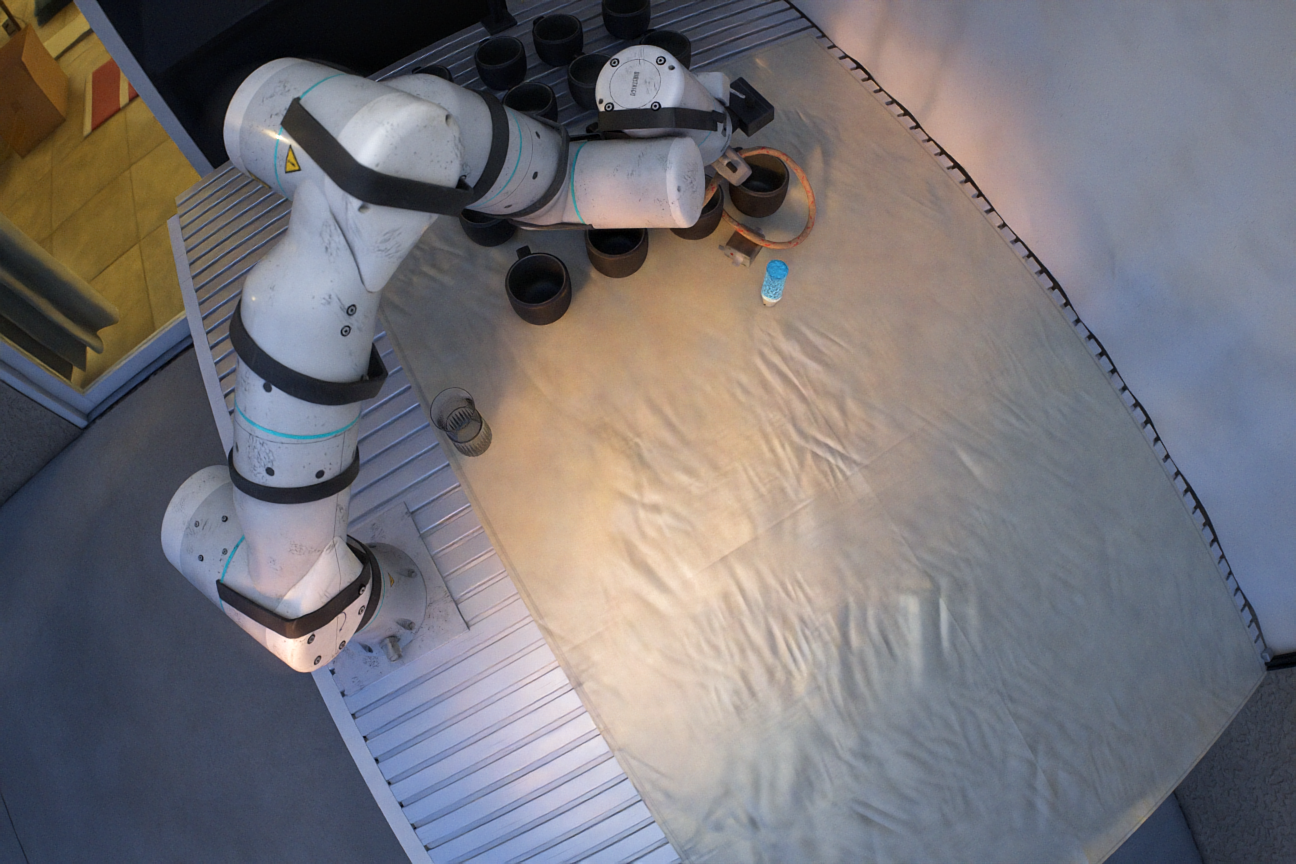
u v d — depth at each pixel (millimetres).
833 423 1056
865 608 974
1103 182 896
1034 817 862
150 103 1241
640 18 1251
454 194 461
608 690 954
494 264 1156
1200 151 687
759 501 1025
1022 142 1011
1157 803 844
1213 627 924
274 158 428
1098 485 1010
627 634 976
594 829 895
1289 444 744
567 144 688
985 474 1024
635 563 1005
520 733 939
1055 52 831
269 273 445
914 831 872
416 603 969
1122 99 769
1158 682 907
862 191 1181
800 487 1029
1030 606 961
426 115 413
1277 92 513
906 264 1135
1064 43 804
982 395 1062
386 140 397
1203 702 887
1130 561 970
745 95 887
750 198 1102
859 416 1058
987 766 893
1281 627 856
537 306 1043
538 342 1110
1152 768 864
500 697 966
